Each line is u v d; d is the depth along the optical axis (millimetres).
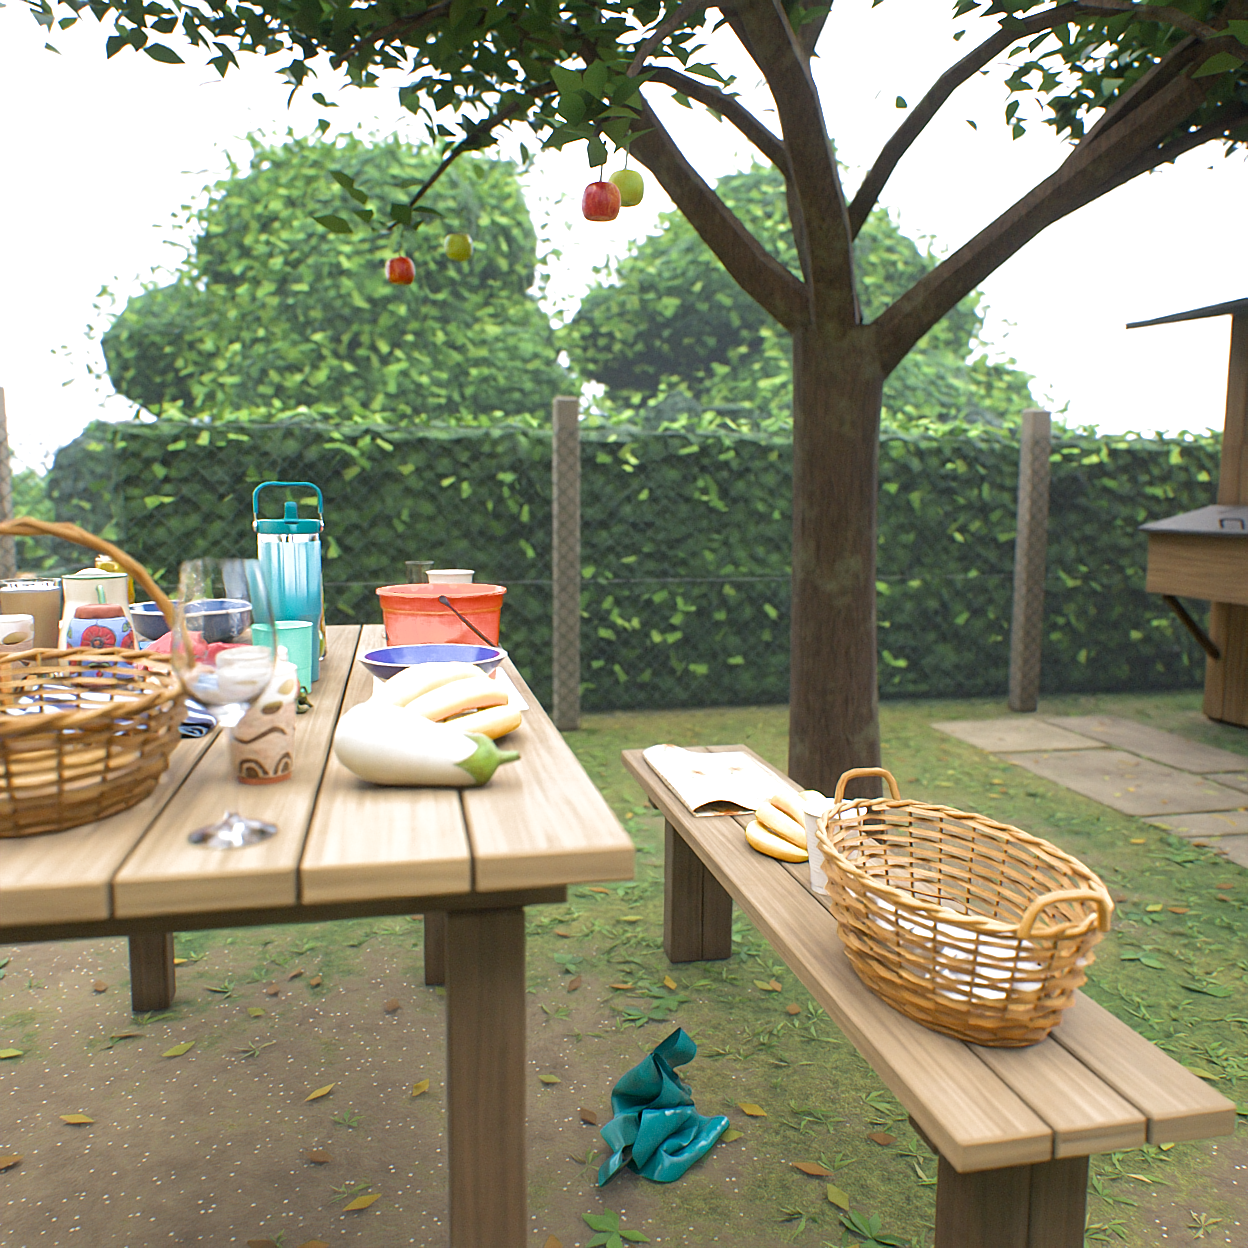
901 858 1454
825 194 2638
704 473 4925
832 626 3049
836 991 1249
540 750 1171
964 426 5317
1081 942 1073
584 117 1820
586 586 4881
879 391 3011
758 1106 1772
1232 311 4448
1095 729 4643
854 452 2988
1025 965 1232
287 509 1521
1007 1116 1000
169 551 4487
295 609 1538
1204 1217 1512
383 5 2608
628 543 4899
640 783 2222
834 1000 1234
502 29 2650
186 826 899
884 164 2809
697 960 2328
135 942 2072
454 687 1161
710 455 4919
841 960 1332
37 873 787
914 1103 1044
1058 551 5369
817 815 1524
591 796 995
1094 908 1132
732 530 4996
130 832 883
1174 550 4558
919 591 5234
